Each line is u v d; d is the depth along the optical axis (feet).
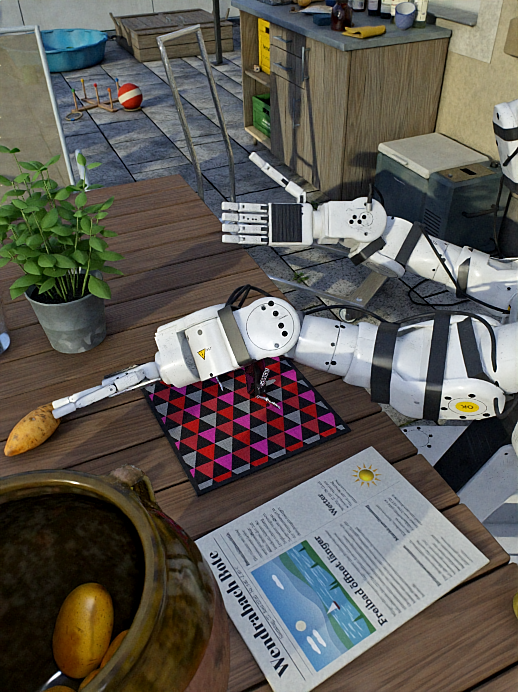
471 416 2.603
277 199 10.870
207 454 2.934
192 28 7.499
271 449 2.950
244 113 12.676
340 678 2.116
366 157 9.541
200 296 4.061
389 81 8.918
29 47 7.040
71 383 3.388
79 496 1.885
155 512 1.714
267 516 2.632
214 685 1.469
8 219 3.083
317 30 8.979
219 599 1.644
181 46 19.370
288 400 3.223
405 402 2.664
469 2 8.983
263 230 3.590
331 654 2.162
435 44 8.879
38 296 3.486
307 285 8.578
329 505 2.671
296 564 2.446
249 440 3.001
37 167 3.226
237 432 3.045
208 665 1.457
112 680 1.215
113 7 21.603
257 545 2.520
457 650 2.183
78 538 2.049
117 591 2.108
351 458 2.883
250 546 2.517
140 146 13.170
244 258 4.451
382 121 9.274
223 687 1.526
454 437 4.569
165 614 1.403
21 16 20.610
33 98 7.243
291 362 3.473
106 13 21.621
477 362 2.452
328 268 8.928
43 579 2.061
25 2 20.427
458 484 3.653
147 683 1.306
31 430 2.909
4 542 1.942
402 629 2.248
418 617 2.282
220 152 12.779
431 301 8.188
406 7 8.814
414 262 3.564
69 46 20.461
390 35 8.595
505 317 3.433
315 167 10.227
